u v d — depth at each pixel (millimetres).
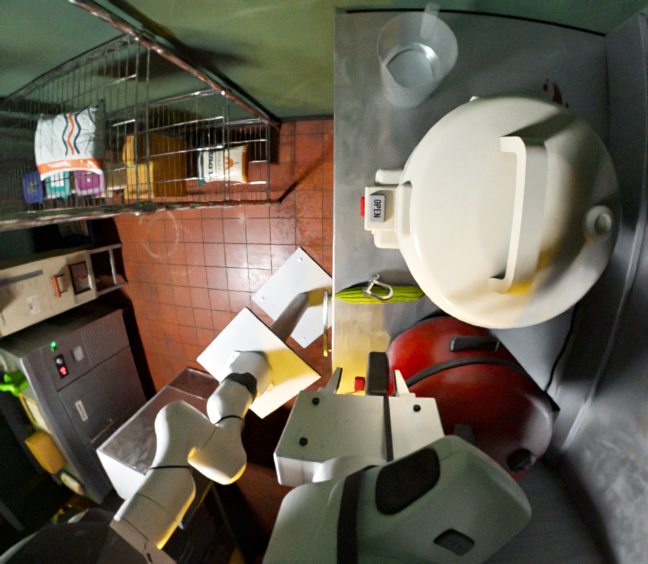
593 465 385
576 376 486
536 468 510
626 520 261
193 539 1509
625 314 388
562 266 244
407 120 478
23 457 1237
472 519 76
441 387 331
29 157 1313
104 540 72
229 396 668
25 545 52
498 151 233
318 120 1284
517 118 226
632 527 244
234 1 409
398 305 565
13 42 340
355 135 500
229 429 592
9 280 926
